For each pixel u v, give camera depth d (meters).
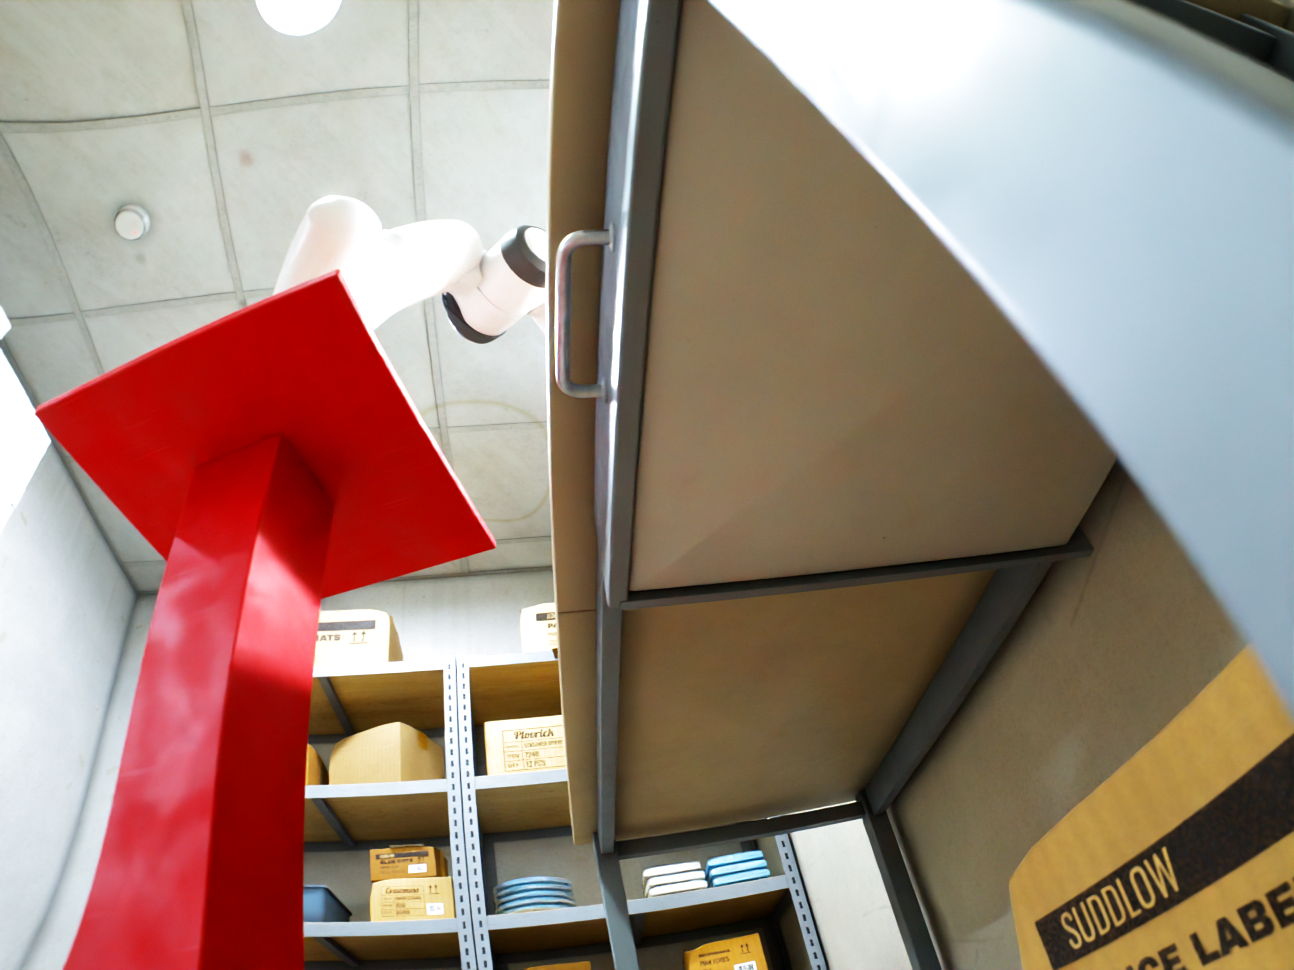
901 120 0.115
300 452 0.647
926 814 1.360
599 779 1.132
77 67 1.497
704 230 0.463
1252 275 0.057
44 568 2.110
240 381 0.580
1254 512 0.060
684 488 0.614
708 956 1.925
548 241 0.568
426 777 2.280
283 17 1.591
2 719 1.818
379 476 0.689
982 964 1.155
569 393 0.581
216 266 2.007
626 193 0.440
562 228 0.562
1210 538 0.065
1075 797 0.944
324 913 1.809
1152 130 0.066
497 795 2.248
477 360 2.506
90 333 1.996
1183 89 0.061
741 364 0.542
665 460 0.589
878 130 0.123
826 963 1.914
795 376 0.560
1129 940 0.290
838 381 0.573
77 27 1.443
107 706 2.425
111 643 2.532
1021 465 0.693
